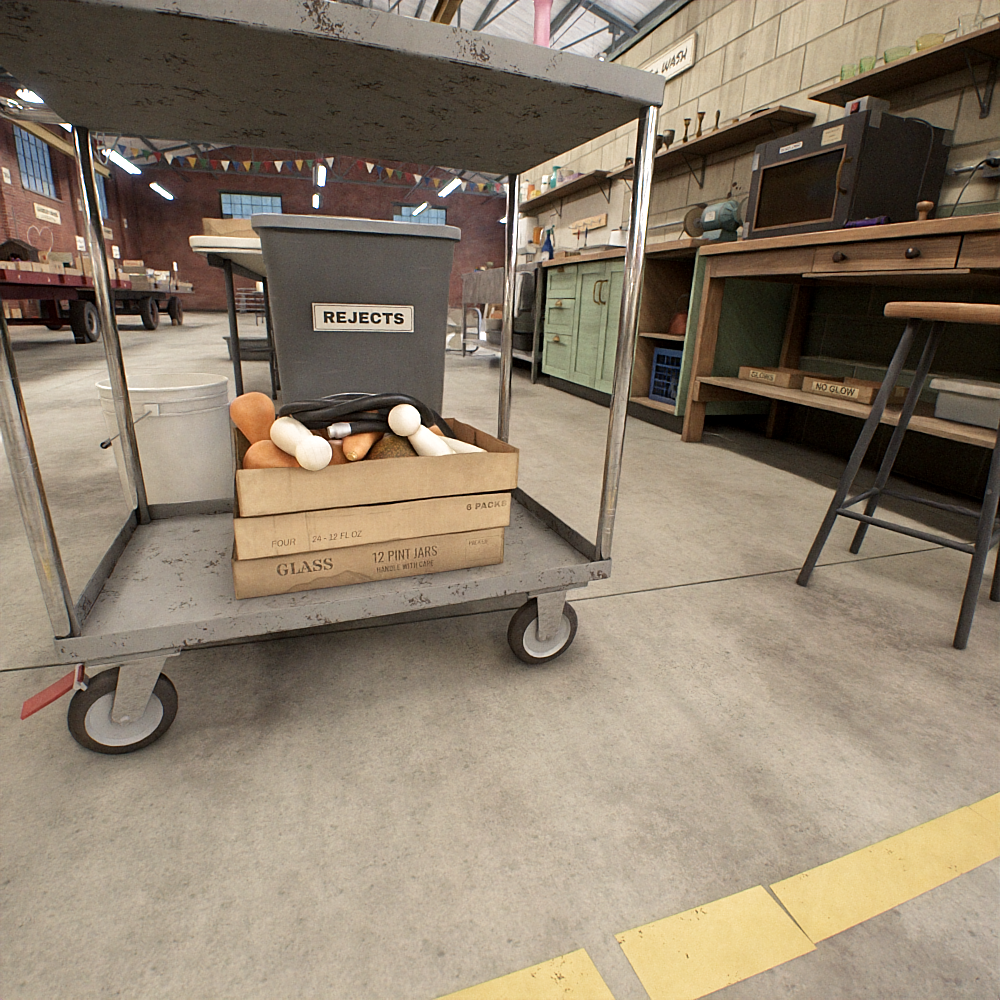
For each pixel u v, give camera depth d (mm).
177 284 10702
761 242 2001
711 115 3069
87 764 680
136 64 564
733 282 2527
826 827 636
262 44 521
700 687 882
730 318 2585
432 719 793
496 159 932
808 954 501
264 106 697
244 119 749
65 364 4629
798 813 655
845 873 579
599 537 848
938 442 2040
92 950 477
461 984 473
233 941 496
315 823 622
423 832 618
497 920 528
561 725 791
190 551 892
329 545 770
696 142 2902
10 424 519
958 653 989
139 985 454
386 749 735
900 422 1239
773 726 800
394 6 9124
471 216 24614
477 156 917
